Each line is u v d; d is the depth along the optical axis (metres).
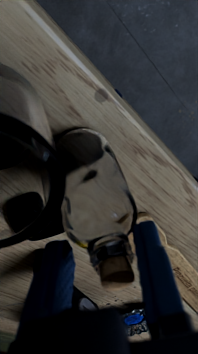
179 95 1.218
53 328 0.072
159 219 0.270
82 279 0.305
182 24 1.046
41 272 0.131
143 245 0.129
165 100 1.220
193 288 0.351
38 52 0.162
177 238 0.293
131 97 1.182
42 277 0.128
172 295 0.102
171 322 0.092
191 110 1.275
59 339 0.069
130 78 1.133
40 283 0.125
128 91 1.164
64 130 0.195
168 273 0.112
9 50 0.159
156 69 1.131
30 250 0.262
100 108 0.190
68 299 0.131
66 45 0.165
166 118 1.275
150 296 0.105
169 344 0.080
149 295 0.106
